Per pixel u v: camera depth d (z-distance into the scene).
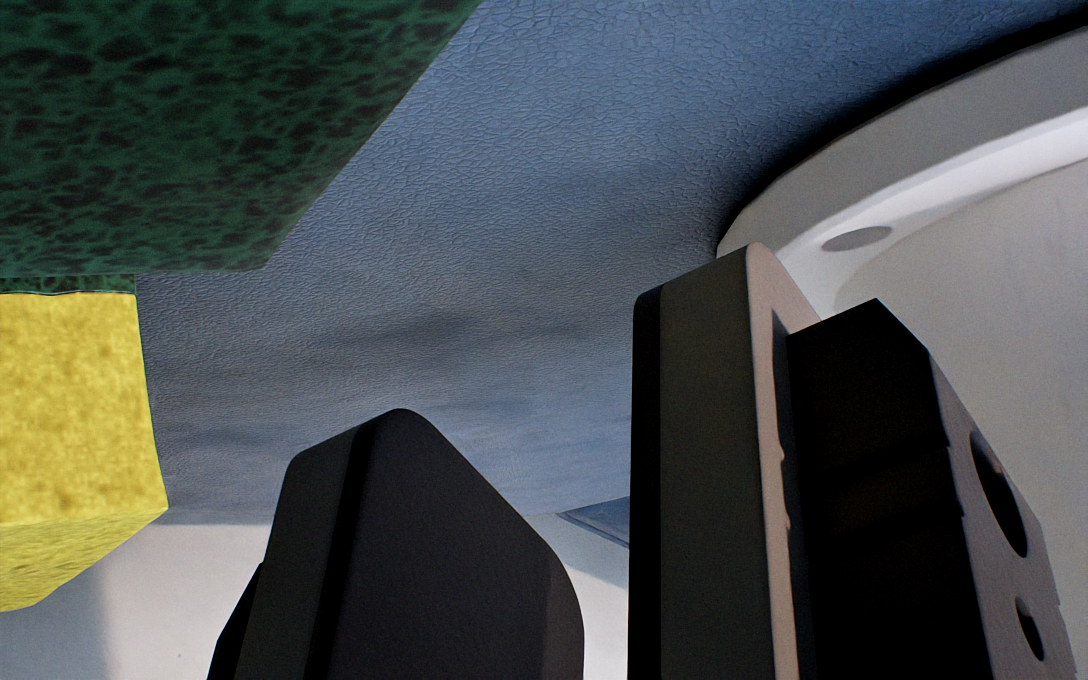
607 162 0.175
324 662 0.074
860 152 0.176
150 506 0.158
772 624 0.059
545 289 0.221
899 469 0.066
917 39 0.159
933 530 0.063
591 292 0.227
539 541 0.097
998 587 0.063
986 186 0.176
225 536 0.421
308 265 0.189
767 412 0.069
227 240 0.080
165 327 0.201
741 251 0.077
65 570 0.185
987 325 0.180
